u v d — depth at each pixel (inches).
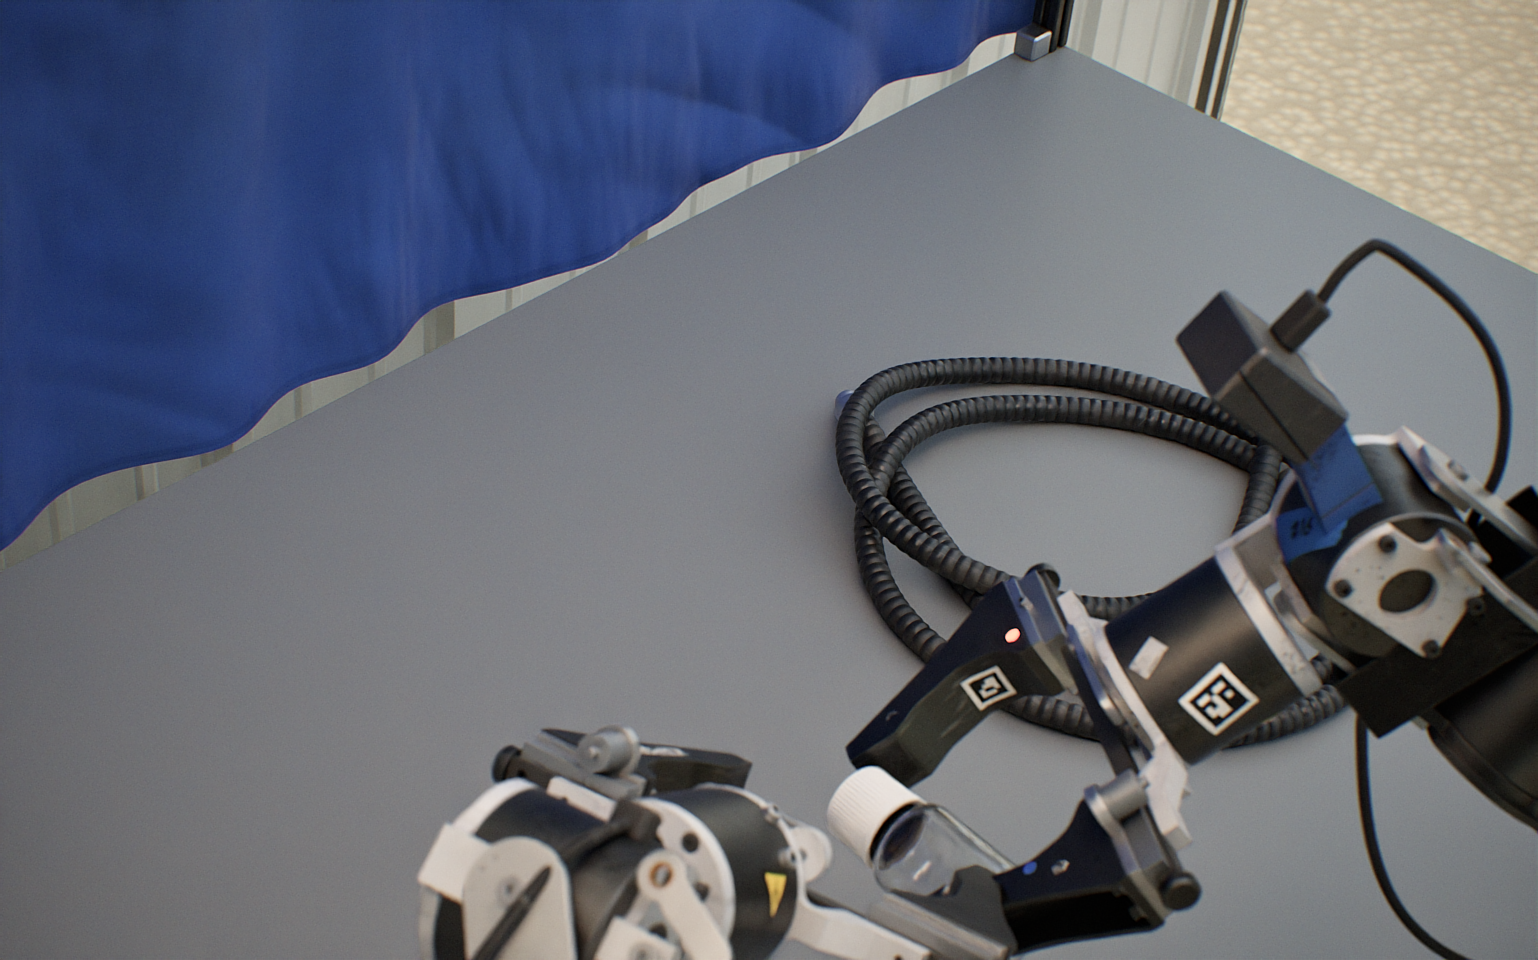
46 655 46.98
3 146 44.91
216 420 51.74
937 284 59.31
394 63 51.04
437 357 55.38
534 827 25.56
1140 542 52.33
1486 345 31.33
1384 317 59.79
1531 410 57.27
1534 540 32.13
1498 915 44.84
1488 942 44.31
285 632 48.02
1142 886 30.64
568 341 56.27
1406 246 62.39
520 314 56.93
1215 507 53.47
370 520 50.83
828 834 45.04
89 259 48.01
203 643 47.59
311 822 44.23
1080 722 47.20
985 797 46.10
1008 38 99.32
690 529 51.44
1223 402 29.95
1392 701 32.63
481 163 55.18
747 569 50.60
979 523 52.38
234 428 52.23
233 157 48.48
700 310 57.65
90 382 49.71
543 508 51.58
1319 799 46.78
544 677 47.63
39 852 43.17
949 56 67.21
